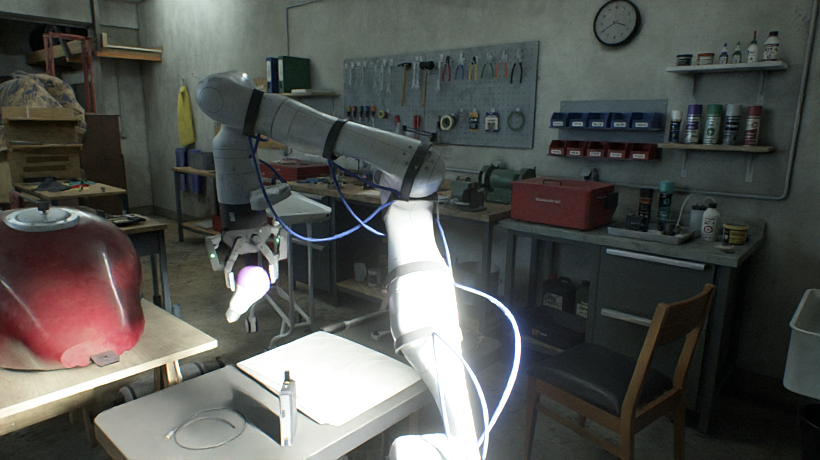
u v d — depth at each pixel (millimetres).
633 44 2880
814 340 1443
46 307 1224
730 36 2573
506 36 3393
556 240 2747
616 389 1857
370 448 2268
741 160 2617
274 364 1385
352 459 2193
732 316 2670
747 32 2525
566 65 3152
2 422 2001
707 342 2319
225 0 5548
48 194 3796
